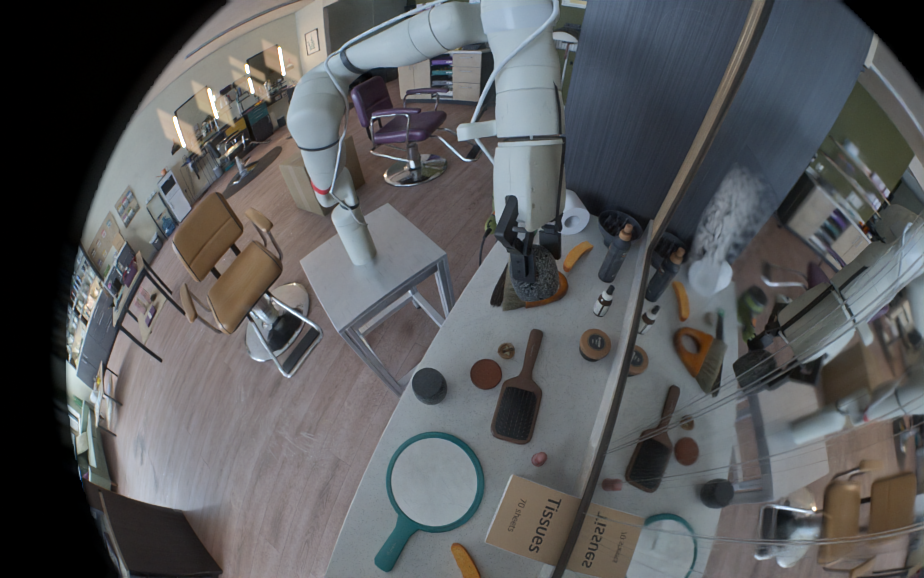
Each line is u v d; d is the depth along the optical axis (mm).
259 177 2159
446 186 2068
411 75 2578
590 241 808
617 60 421
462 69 2460
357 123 2725
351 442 1217
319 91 198
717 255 250
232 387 1184
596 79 485
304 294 1488
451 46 186
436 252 863
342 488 1116
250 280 991
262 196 1969
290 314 1405
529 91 206
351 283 783
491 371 597
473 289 688
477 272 712
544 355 637
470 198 2018
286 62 1970
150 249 1359
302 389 1277
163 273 1405
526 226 297
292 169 1410
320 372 1333
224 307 900
